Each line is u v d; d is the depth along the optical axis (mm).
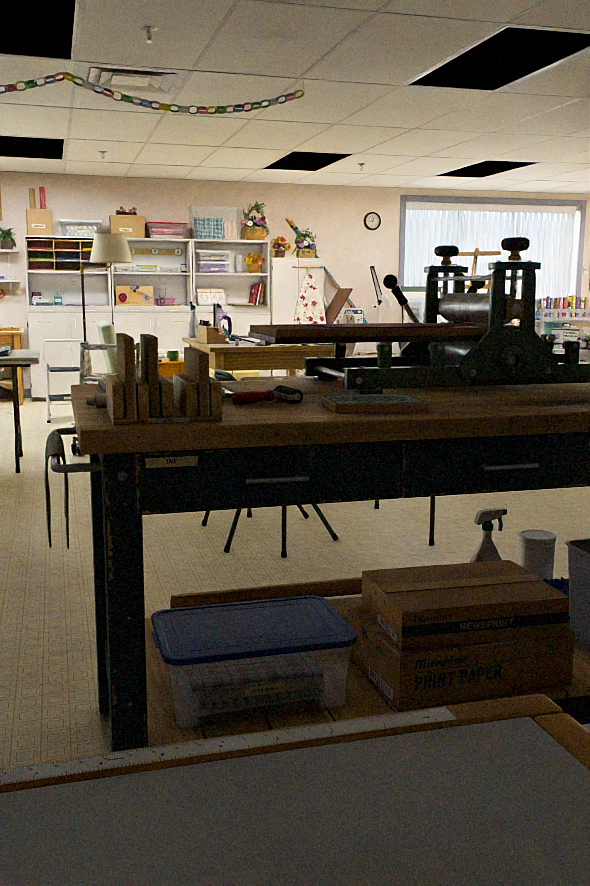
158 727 1807
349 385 2088
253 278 9705
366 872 297
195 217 9228
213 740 381
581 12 3751
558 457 1860
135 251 9294
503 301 2143
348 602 2330
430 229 10249
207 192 9426
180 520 4367
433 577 2081
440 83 5011
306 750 374
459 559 3751
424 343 2525
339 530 4195
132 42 4202
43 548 3889
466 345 2329
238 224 9574
